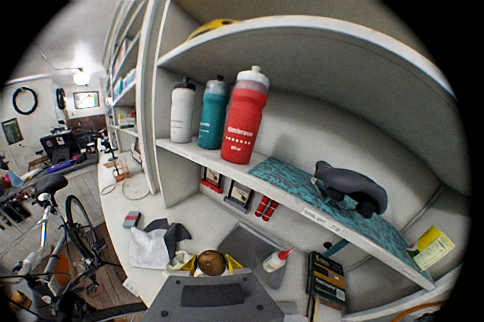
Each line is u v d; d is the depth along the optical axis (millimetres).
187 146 288
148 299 206
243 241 470
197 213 563
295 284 319
